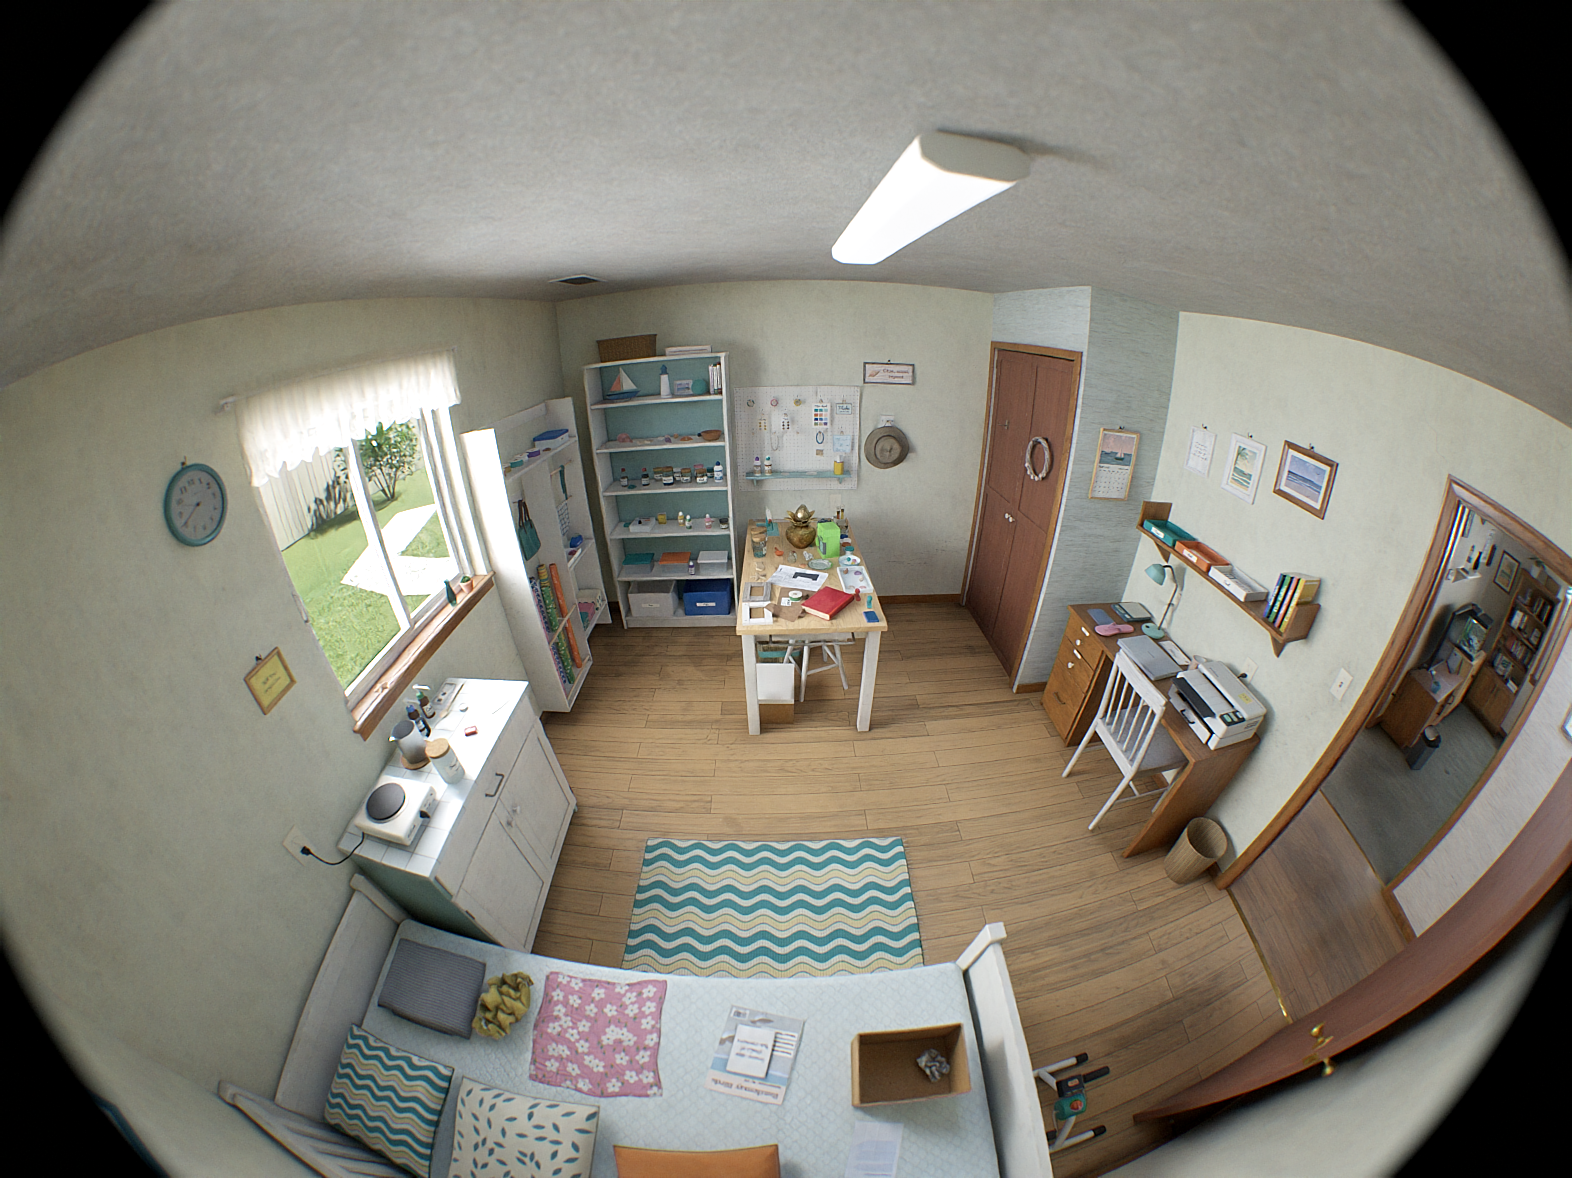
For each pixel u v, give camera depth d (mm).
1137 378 1942
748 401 3111
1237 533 1616
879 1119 725
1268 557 1427
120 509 385
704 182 839
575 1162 525
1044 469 2427
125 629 406
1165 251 875
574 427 2868
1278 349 1175
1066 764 2349
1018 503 2861
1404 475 672
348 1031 684
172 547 560
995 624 3289
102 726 298
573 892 1800
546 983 1056
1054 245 1170
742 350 3003
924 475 3429
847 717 2823
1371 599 869
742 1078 852
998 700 2870
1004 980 907
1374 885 930
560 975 1089
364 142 303
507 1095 663
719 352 2819
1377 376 704
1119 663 1860
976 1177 513
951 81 374
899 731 2700
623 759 2540
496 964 1079
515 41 234
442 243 883
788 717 2762
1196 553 1831
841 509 3275
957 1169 549
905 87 409
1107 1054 973
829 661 3305
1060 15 185
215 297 467
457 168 501
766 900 1816
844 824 2165
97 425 275
